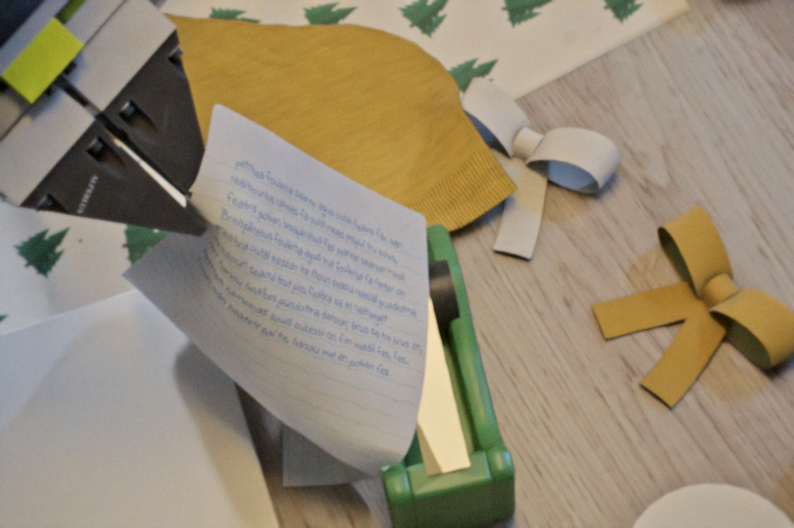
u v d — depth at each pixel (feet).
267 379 2.200
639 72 2.795
